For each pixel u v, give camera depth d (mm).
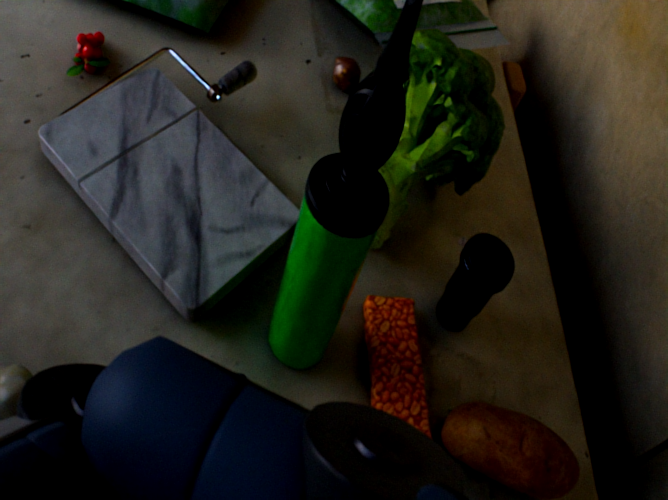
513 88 744
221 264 452
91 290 440
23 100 517
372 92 278
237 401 54
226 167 503
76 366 67
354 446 52
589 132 746
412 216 568
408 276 529
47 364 402
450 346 501
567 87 810
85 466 53
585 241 727
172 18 622
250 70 553
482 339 514
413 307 496
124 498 52
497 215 601
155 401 52
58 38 569
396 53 263
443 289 532
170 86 535
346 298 390
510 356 513
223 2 624
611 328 656
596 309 688
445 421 443
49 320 419
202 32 628
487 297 468
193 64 598
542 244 597
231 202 485
